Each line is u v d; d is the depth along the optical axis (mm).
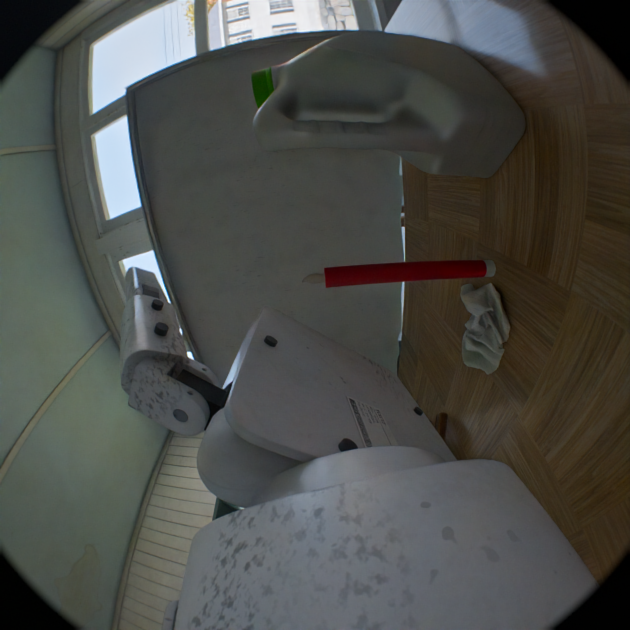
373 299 697
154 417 51
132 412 1354
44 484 521
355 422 63
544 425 182
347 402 71
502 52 112
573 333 150
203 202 550
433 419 518
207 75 384
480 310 282
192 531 1036
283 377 65
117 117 731
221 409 53
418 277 273
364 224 602
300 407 56
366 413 70
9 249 533
